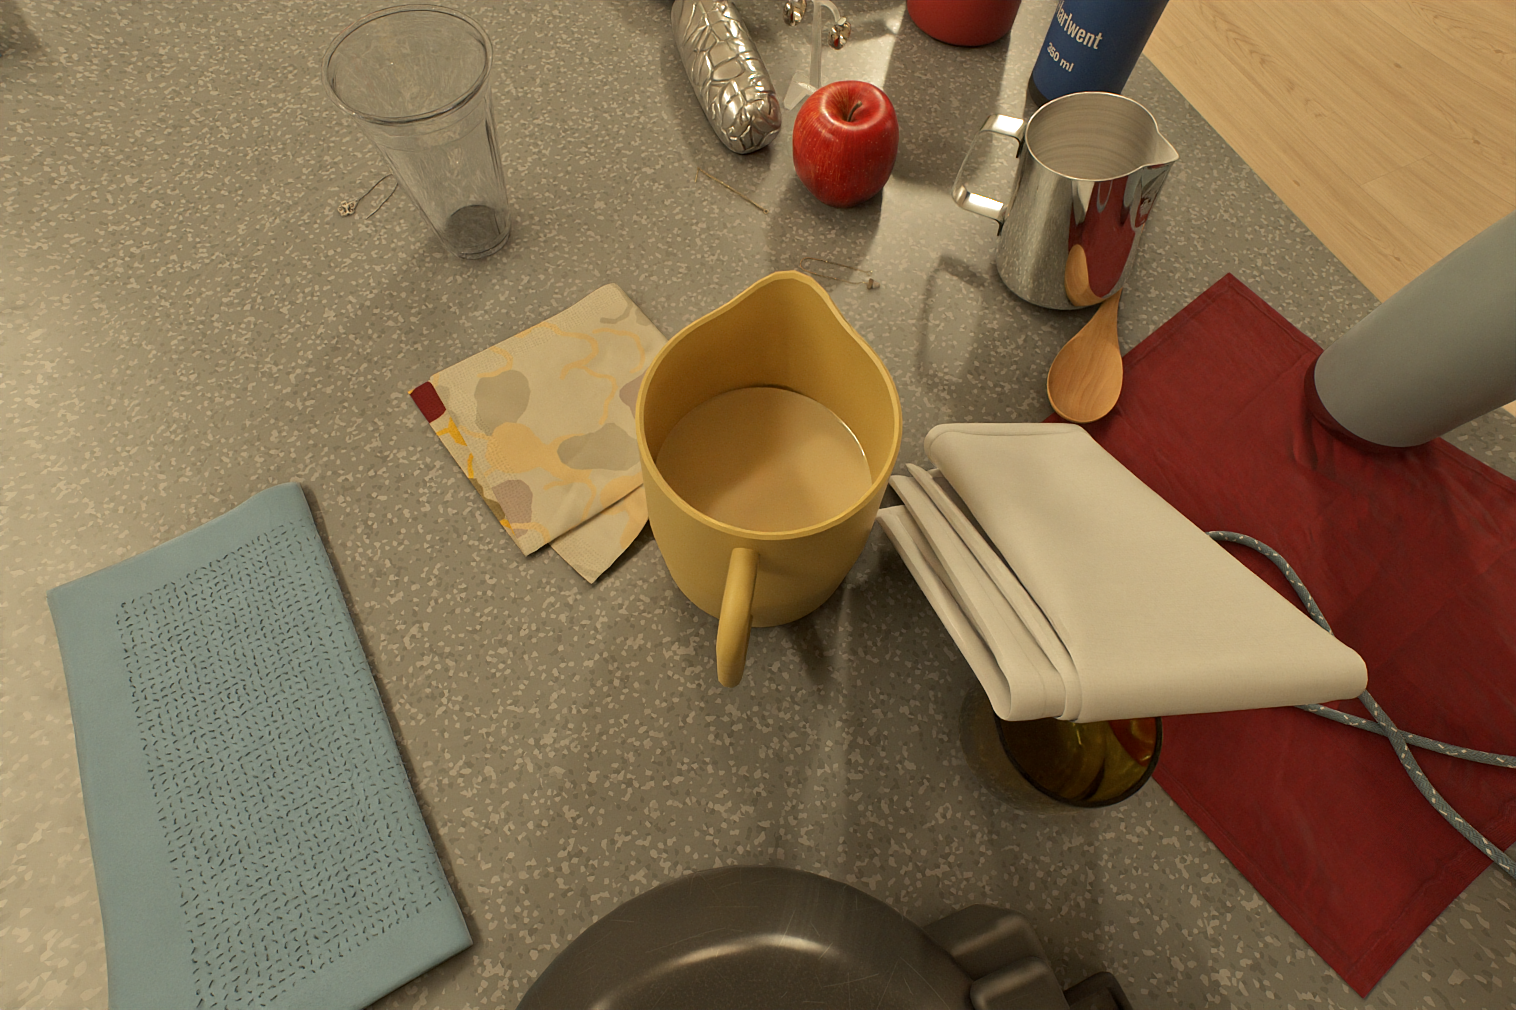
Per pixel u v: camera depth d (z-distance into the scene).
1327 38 2.043
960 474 0.431
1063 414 0.514
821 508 0.415
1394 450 0.505
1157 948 0.405
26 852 0.413
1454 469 0.518
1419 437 0.490
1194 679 0.285
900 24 0.676
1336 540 0.496
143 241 0.565
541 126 0.619
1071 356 0.536
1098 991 0.397
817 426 0.434
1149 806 0.432
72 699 0.430
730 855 0.417
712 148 0.614
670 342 0.364
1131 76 0.659
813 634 0.465
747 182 0.602
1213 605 0.320
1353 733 0.449
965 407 0.529
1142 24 0.554
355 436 0.509
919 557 0.404
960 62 0.659
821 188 0.572
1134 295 0.569
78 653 0.439
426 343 0.538
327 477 0.497
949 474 0.444
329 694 0.435
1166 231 0.593
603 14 0.671
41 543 0.475
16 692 0.442
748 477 0.421
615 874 0.413
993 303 0.563
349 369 0.528
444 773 0.430
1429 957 0.411
